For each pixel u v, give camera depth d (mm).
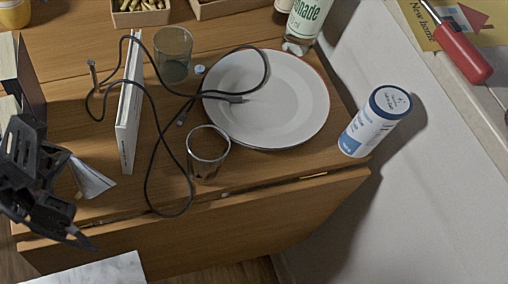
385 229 785
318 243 1073
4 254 1450
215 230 827
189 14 884
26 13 849
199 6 834
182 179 714
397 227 749
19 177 436
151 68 822
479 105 505
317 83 763
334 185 750
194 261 1005
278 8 825
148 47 846
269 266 1409
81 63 832
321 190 758
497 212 544
